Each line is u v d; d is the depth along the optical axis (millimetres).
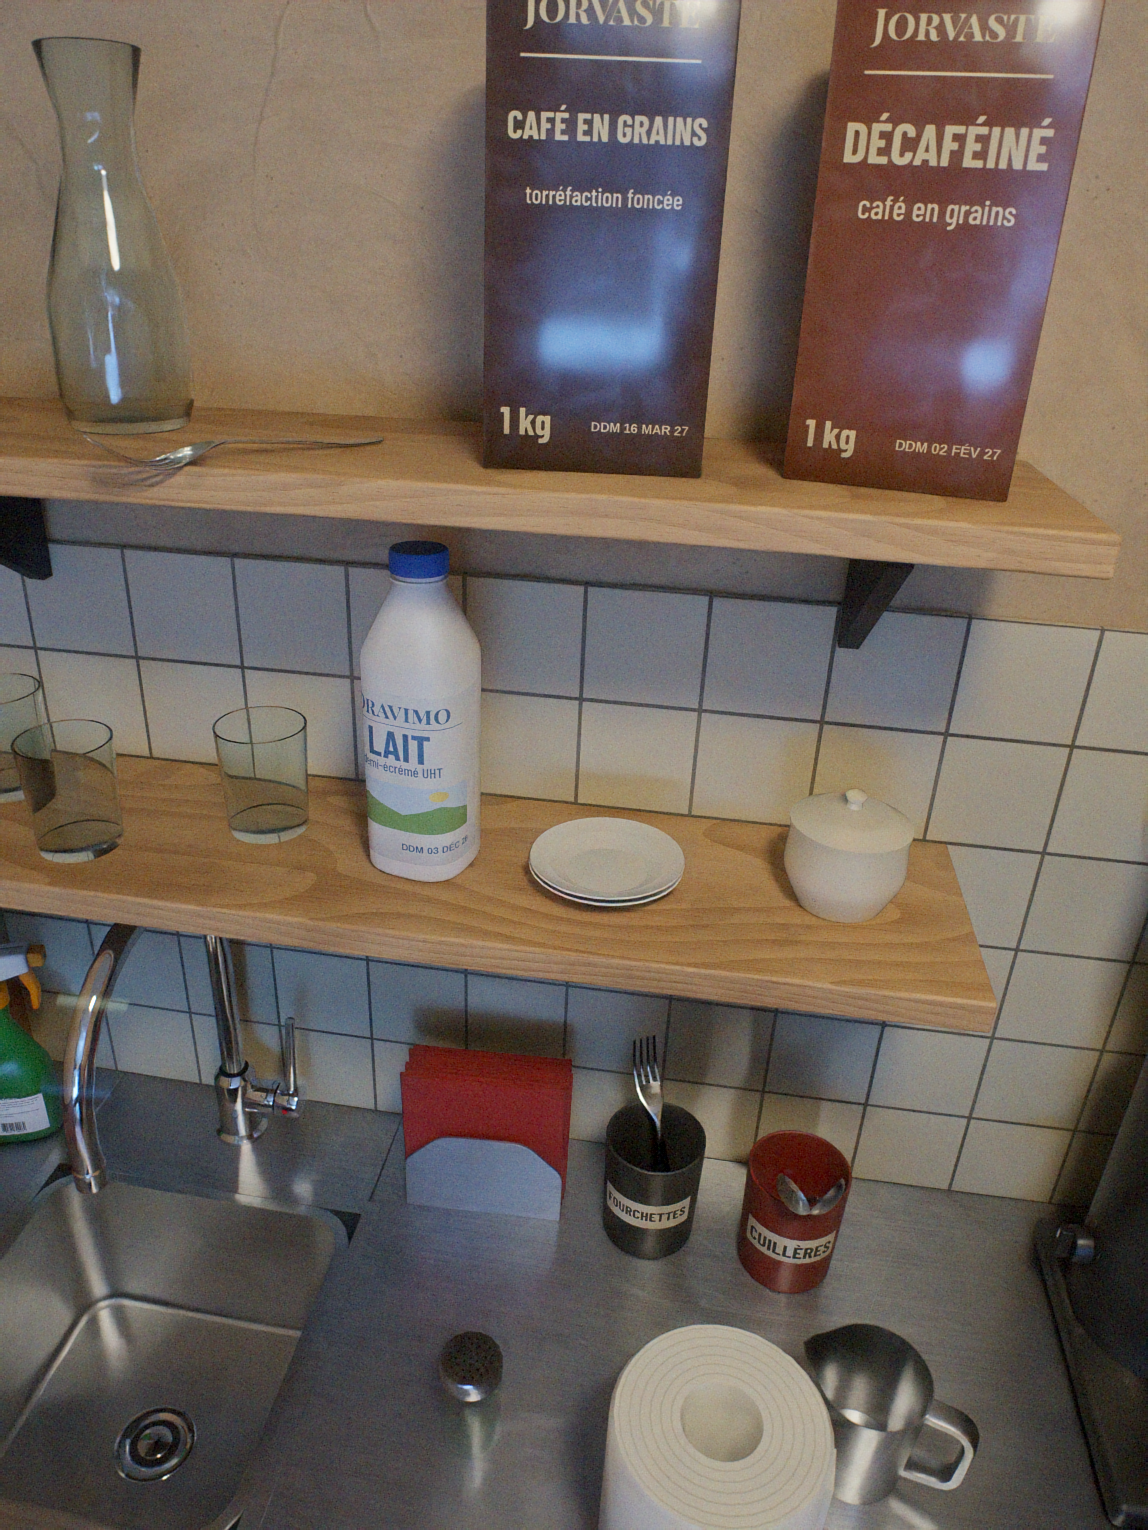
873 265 607
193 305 820
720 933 780
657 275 612
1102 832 885
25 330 848
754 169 724
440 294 790
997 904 929
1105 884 905
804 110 705
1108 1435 820
